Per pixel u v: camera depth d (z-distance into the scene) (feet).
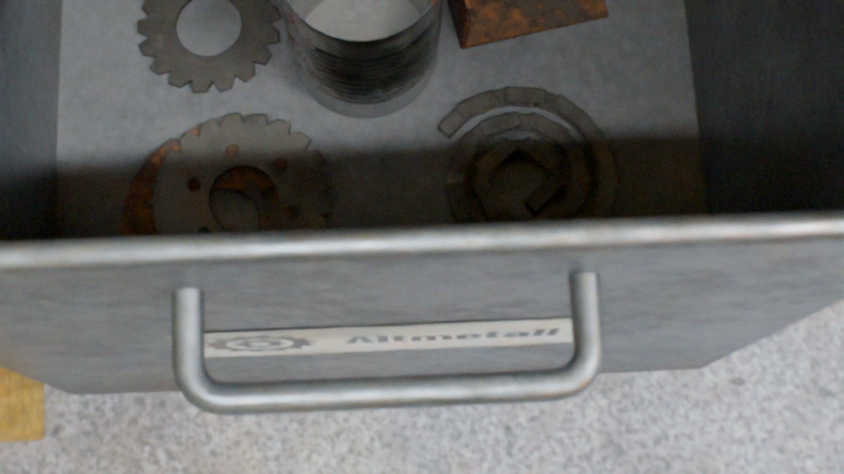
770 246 0.986
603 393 1.870
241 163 1.917
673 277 1.101
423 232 0.900
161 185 1.905
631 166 1.952
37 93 1.832
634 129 1.968
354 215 1.922
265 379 1.744
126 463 1.827
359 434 1.846
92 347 1.366
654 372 1.880
